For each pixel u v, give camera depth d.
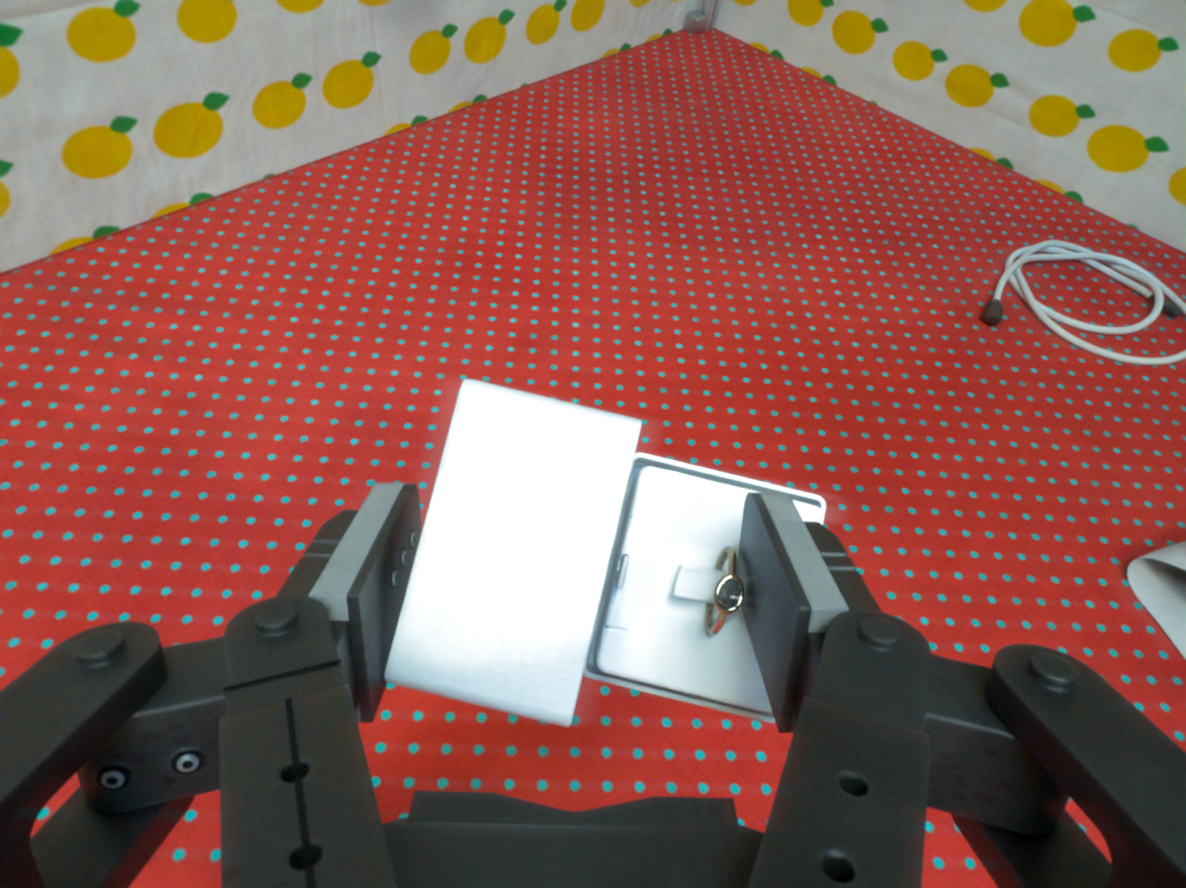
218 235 0.560
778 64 0.848
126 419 0.444
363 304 0.528
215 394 0.463
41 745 0.075
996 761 0.088
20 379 0.455
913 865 0.059
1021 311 0.600
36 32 0.448
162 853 0.307
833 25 0.797
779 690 0.110
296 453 0.441
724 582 0.132
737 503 0.152
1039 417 0.524
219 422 0.450
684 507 0.152
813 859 0.060
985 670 0.096
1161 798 0.072
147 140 0.529
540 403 0.118
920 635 0.094
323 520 0.414
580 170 0.666
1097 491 0.486
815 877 0.058
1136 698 0.396
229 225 0.568
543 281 0.564
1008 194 0.716
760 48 0.868
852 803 0.065
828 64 0.822
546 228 0.607
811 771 0.068
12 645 0.354
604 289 0.565
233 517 0.410
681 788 0.344
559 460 0.117
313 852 0.060
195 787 0.092
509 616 0.114
